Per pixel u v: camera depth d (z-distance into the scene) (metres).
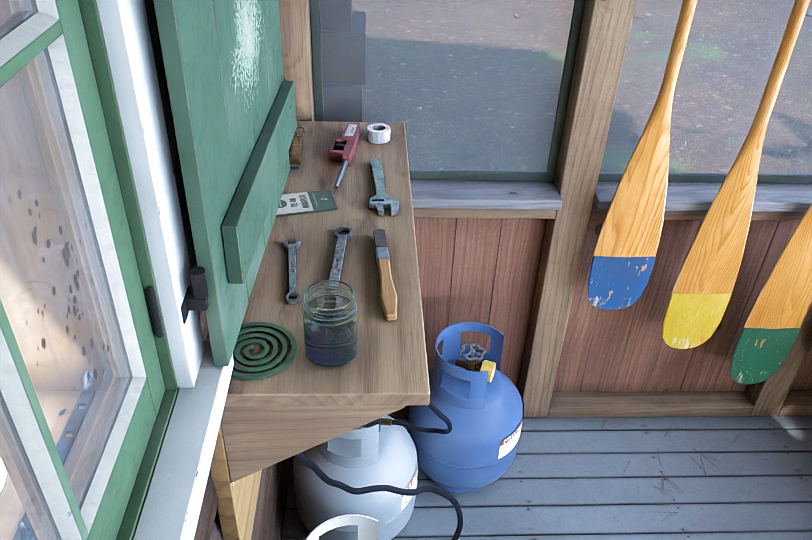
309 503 1.667
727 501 1.979
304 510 1.706
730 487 2.019
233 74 0.808
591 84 1.587
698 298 1.854
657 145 1.586
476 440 1.780
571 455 2.094
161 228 0.683
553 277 1.895
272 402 0.903
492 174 1.781
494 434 1.792
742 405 2.222
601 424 2.198
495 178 1.788
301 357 0.954
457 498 1.957
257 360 0.946
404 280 1.105
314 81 1.623
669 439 2.158
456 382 1.844
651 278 1.996
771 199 1.760
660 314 2.074
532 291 2.005
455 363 1.835
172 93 0.642
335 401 0.907
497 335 1.851
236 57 0.822
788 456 2.119
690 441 2.154
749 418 2.241
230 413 0.940
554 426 2.184
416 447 1.776
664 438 2.161
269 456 0.992
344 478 1.622
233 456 0.989
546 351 2.049
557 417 2.211
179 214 0.741
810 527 1.918
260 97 0.966
